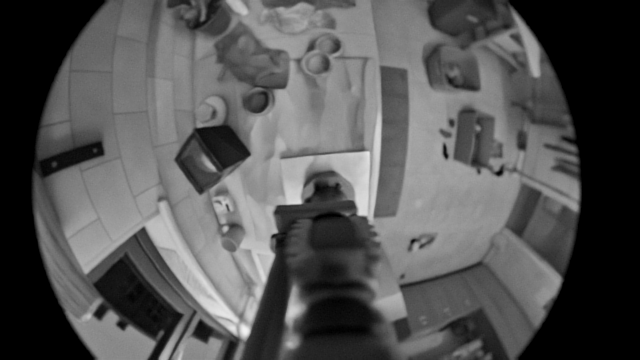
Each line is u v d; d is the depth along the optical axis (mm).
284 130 447
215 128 374
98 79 96
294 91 401
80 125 89
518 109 781
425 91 1036
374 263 86
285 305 206
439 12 549
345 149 454
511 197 1260
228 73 385
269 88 401
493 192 1288
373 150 448
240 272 742
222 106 423
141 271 321
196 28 250
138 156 244
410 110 1132
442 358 862
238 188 536
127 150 211
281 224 331
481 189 1303
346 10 279
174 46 261
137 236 324
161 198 320
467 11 334
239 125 448
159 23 173
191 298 503
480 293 1262
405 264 1836
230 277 625
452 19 505
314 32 323
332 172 461
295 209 324
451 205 1434
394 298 996
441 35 752
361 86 377
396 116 1167
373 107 397
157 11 143
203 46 341
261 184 520
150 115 261
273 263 284
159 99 278
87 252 100
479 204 1383
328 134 442
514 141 963
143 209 259
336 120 424
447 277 1819
